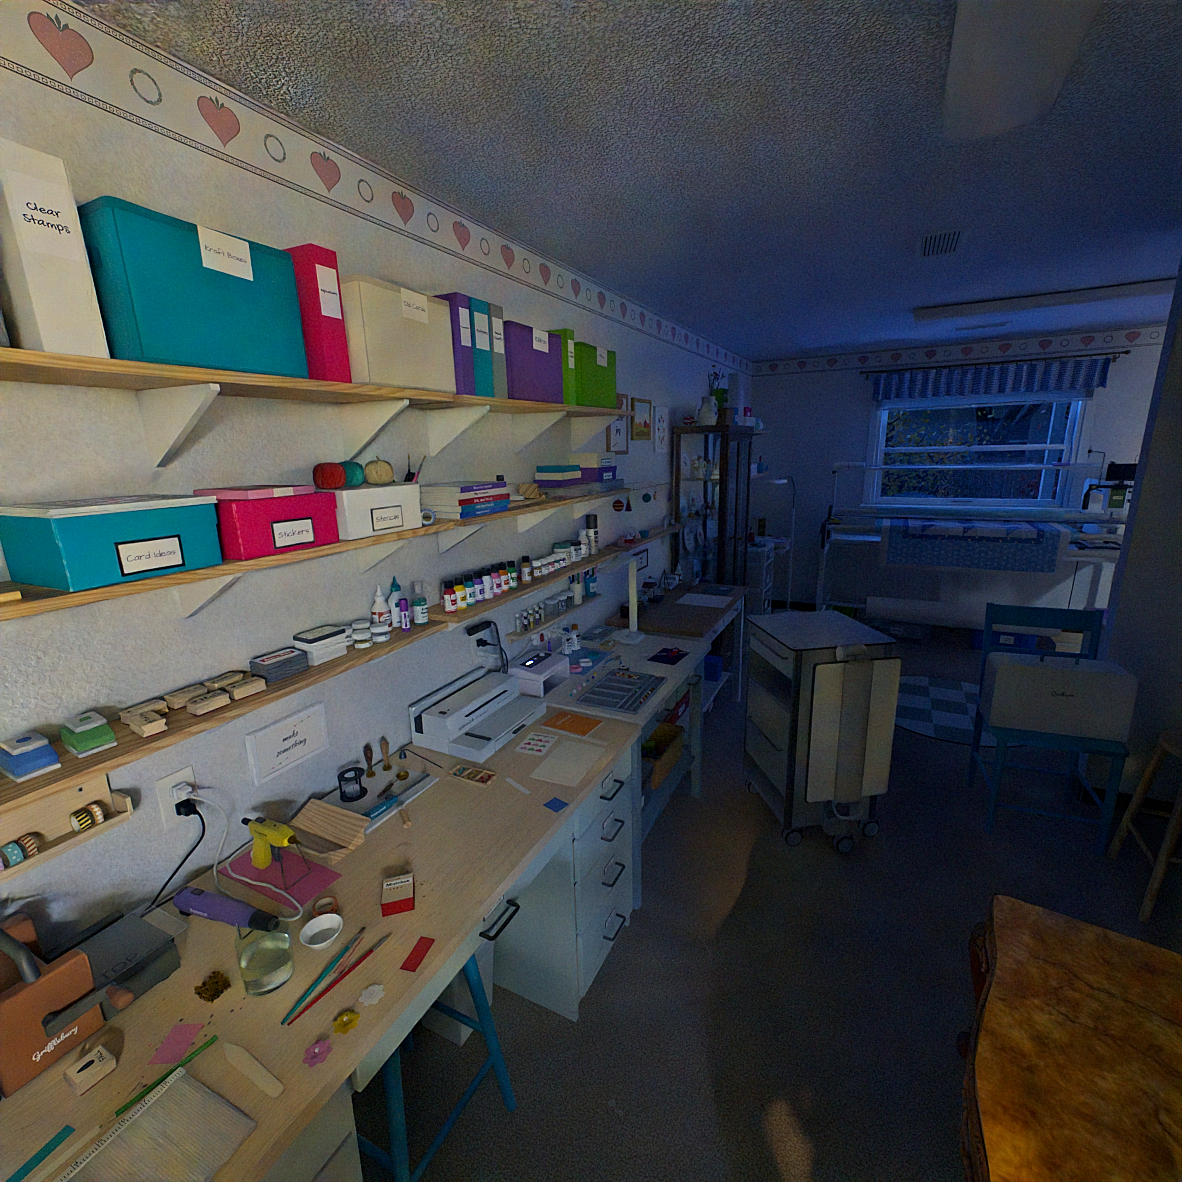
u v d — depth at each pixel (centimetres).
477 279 193.0
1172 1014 118.4
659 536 330.3
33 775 92.7
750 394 553.1
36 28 95.1
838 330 406.1
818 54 114.8
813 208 190.0
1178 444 230.3
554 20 103.7
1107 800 231.5
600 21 104.2
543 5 100.2
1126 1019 117.4
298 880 124.6
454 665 199.4
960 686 395.3
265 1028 93.9
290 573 141.6
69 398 101.9
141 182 108.8
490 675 202.0
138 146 108.0
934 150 154.6
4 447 95.3
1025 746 319.4
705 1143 143.4
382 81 119.7
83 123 101.0
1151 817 259.9
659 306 319.2
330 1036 92.3
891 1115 148.7
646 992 181.9
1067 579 478.8
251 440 130.4
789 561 555.4
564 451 252.9
